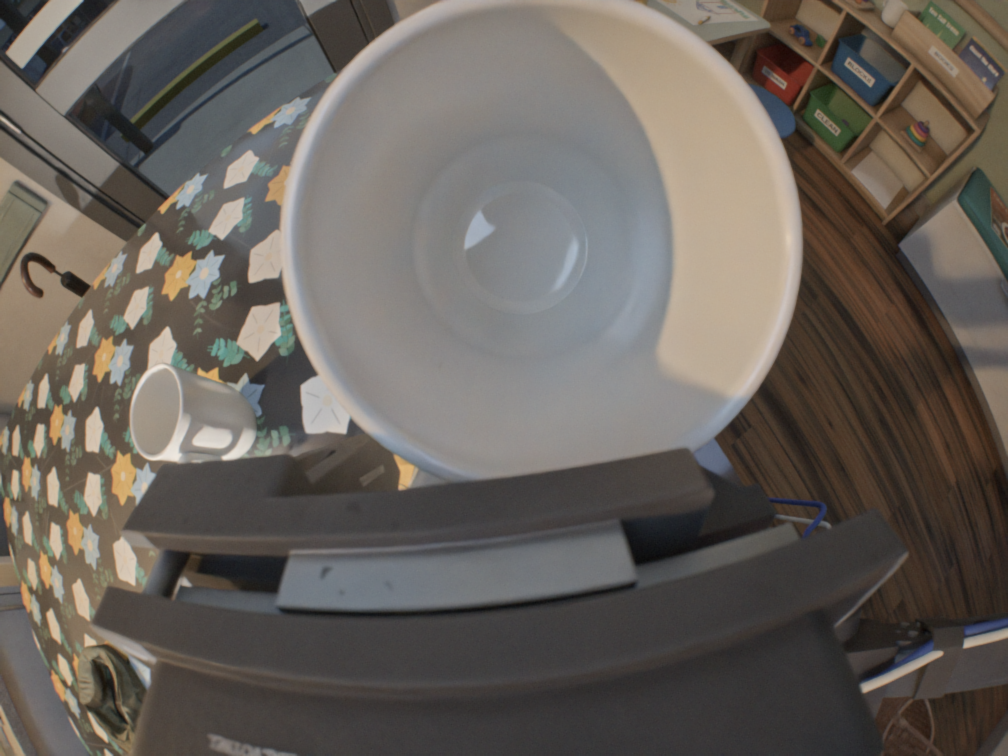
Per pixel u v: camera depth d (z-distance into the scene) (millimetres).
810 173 1178
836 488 937
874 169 1095
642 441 69
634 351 102
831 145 1134
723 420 61
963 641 74
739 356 63
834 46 820
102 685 299
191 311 418
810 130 1171
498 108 87
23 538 389
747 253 64
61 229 640
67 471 399
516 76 69
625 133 85
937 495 855
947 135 726
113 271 472
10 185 415
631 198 115
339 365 59
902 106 844
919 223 937
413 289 119
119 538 361
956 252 758
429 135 84
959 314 847
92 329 451
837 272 1082
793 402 1014
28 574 370
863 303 1046
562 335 148
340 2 705
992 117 487
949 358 948
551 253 159
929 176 773
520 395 102
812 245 1113
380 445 96
